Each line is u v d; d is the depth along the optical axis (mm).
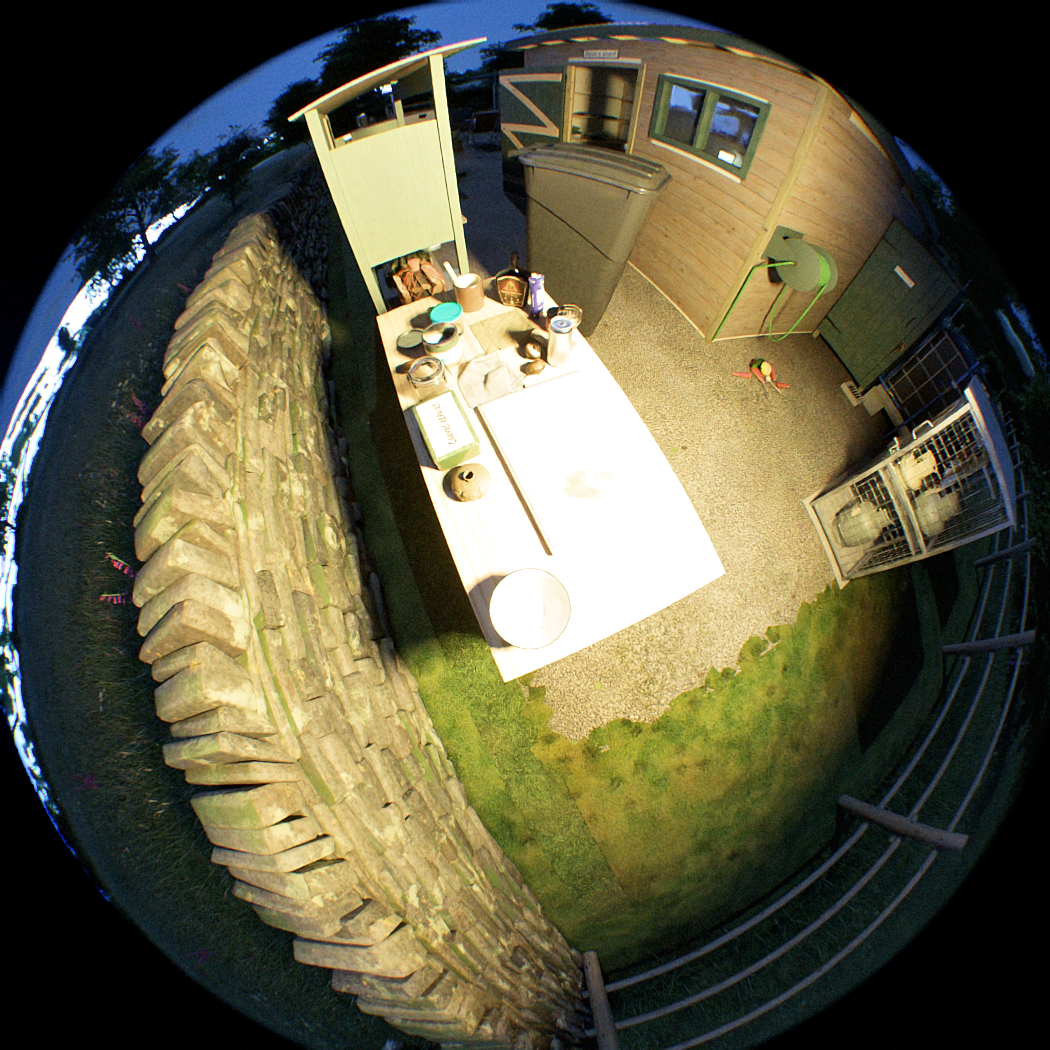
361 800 756
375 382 1859
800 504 1681
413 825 859
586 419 879
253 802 401
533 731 1406
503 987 477
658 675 1464
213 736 426
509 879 1118
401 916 528
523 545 816
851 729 1320
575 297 1621
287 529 1030
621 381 1853
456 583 1567
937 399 1088
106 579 1397
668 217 1512
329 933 297
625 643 1502
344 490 1528
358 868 556
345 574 1350
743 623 1517
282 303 1344
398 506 1657
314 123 302
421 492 1675
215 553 646
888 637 1456
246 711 560
